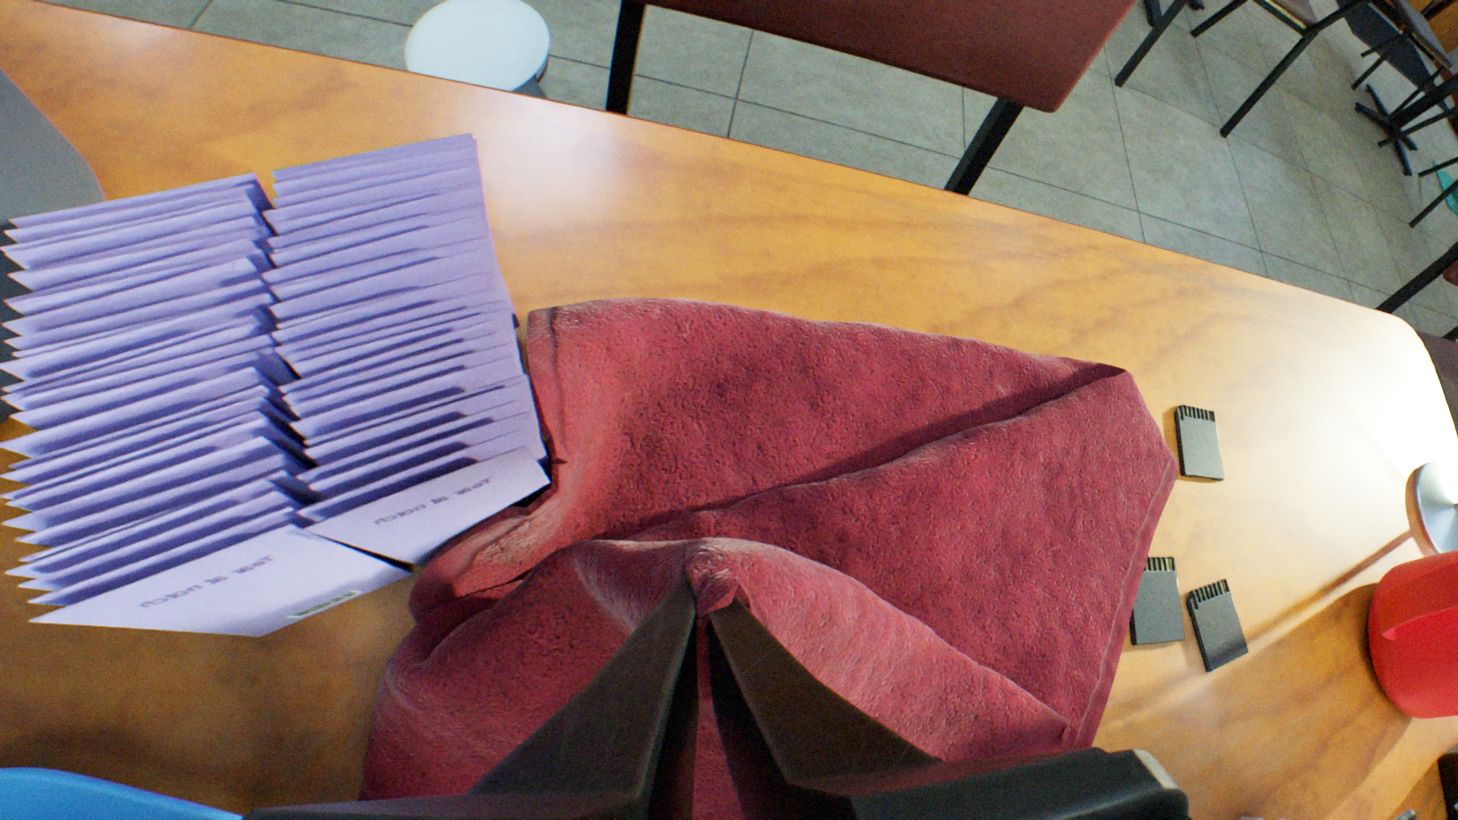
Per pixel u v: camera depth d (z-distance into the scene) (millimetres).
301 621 65
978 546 185
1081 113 1591
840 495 156
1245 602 261
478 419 74
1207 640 236
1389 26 4763
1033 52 497
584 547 97
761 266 182
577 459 111
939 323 220
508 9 488
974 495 185
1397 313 2378
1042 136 1456
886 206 224
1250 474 296
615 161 158
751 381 160
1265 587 272
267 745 51
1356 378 400
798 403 168
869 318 202
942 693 147
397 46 547
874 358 188
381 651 76
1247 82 2355
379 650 76
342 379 57
